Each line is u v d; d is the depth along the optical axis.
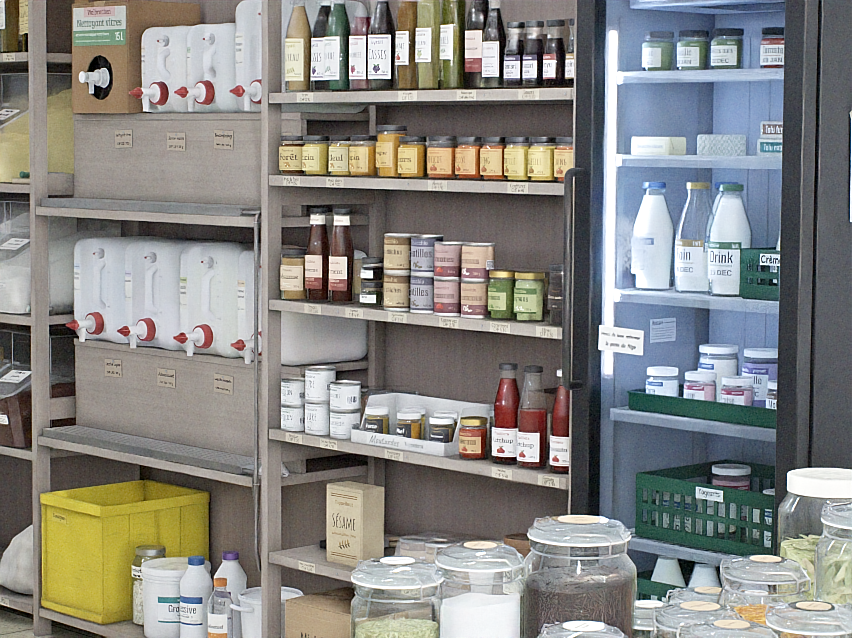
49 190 5.918
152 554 5.750
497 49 4.576
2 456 6.811
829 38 3.941
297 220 5.234
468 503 5.237
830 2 3.935
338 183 4.935
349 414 5.009
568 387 4.319
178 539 5.930
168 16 5.765
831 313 4.003
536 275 4.543
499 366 4.633
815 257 3.962
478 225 5.159
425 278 4.770
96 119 5.861
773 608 2.216
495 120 5.097
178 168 5.603
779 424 3.983
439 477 5.309
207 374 5.559
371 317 4.876
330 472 5.366
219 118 5.456
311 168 5.026
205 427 5.577
